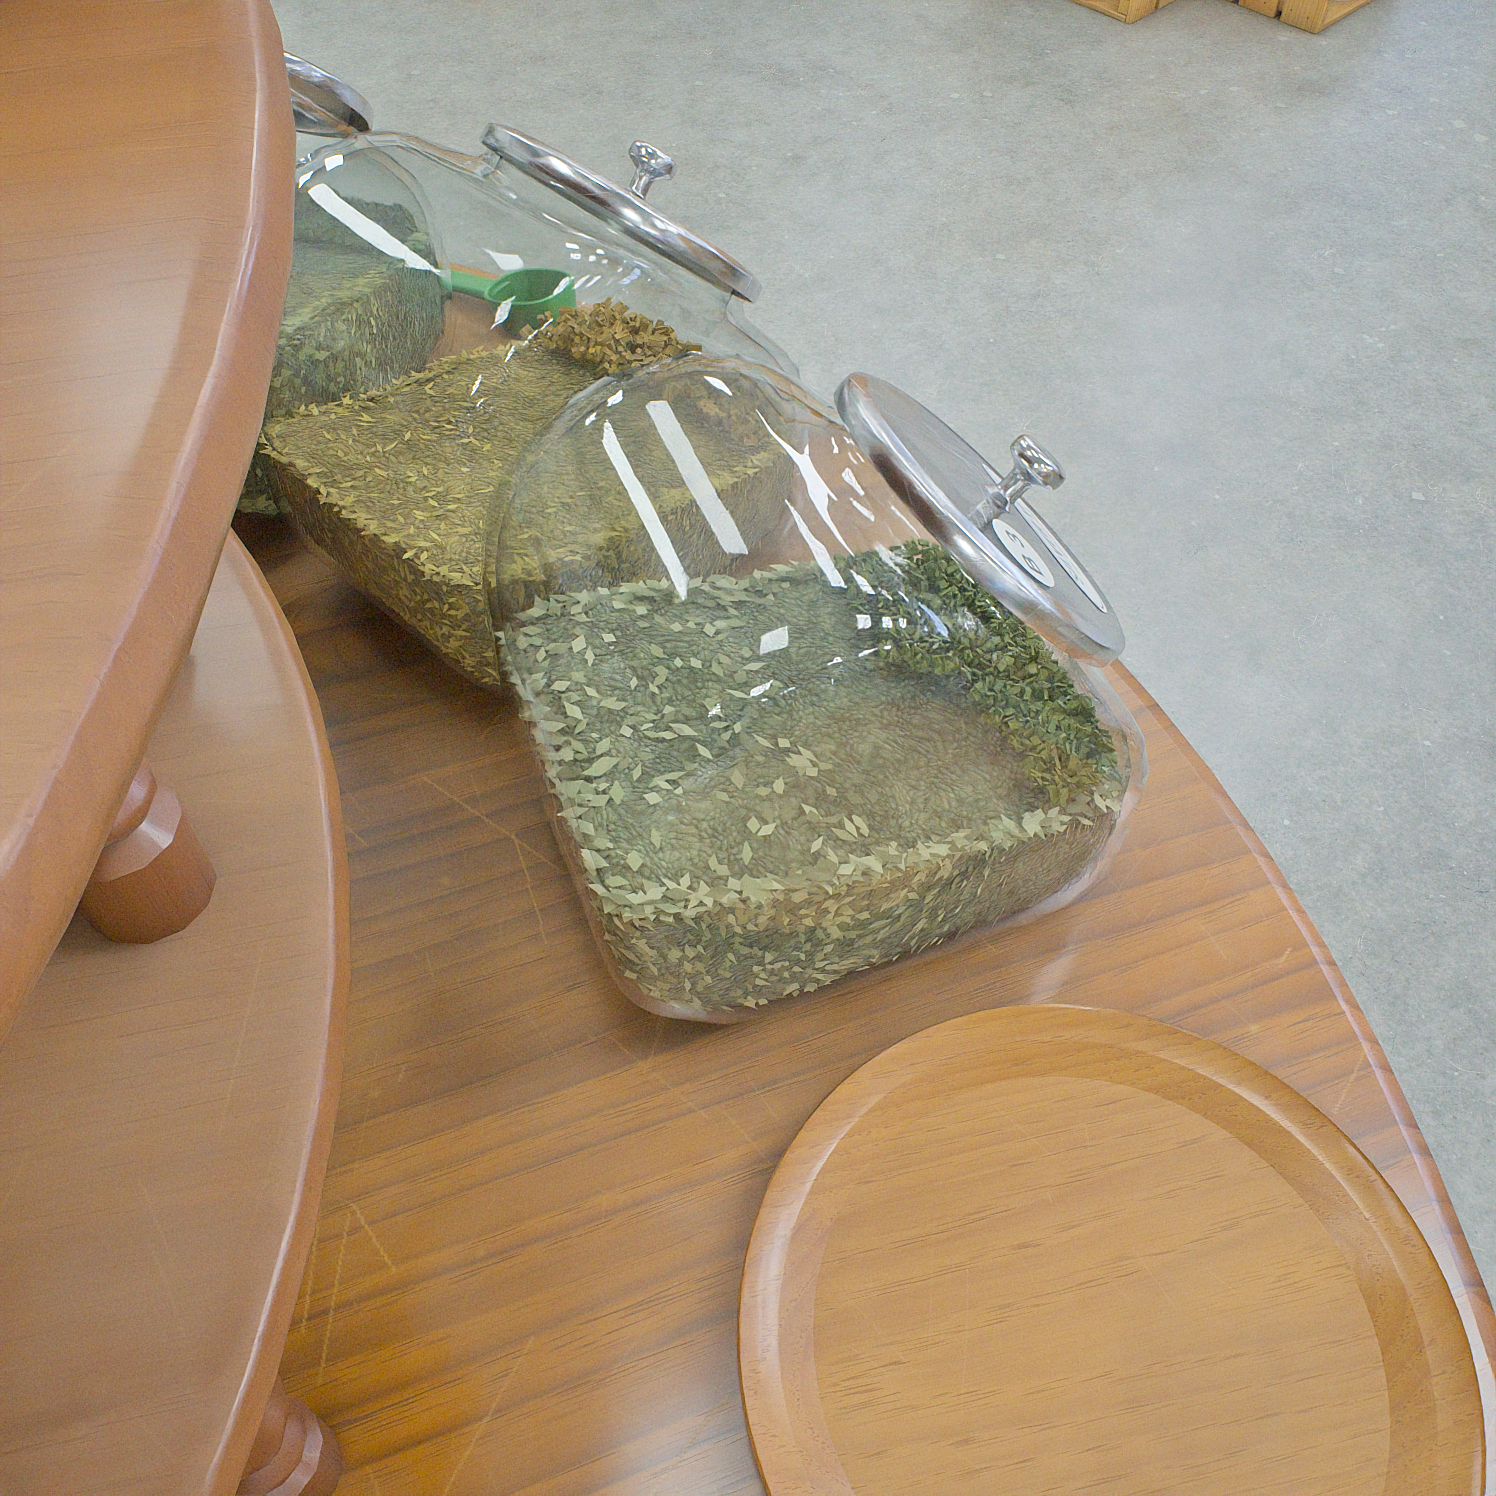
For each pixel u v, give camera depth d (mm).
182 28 222
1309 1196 506
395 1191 514
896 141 2487
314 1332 482
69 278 178
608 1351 479
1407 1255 486
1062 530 1847
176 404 164
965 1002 563
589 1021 557
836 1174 508
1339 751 1613
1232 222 2323
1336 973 576
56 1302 298
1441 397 2029
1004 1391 466
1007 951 578
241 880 365
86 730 136
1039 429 1980
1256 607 1759
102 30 222
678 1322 485
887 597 580
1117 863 606
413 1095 537
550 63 2668
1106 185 2395
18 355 168
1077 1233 500
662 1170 519
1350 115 2551
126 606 145
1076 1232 500
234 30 224
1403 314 2159
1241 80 2634
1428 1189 516
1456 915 1474
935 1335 477
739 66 2663
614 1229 505
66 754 133
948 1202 507
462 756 642
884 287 2200
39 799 130
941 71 2653
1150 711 661
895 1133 522
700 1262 498
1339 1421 461
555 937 582
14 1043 336
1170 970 573
